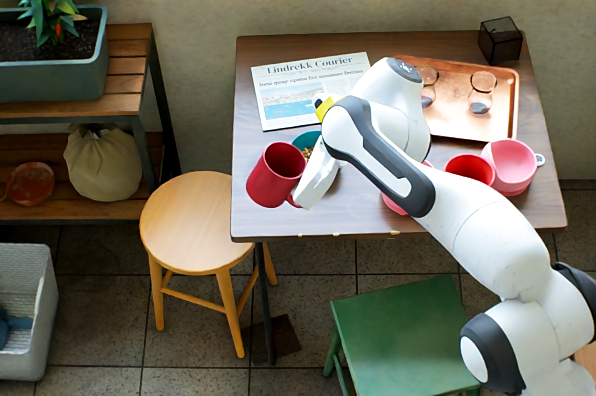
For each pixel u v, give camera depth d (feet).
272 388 8.453
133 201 8.632
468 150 6.961
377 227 6.590
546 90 8.592
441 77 7.378
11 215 8.577
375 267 9.157
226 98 8.746
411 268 9.139
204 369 8.577
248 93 7.337
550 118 8.915
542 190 6.735
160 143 9.016
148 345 8.730
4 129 9.121
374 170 4.515
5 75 7.135
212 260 7.551
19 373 8.335
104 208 8.595
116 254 9.317
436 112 7.171
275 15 7.883
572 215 9.442
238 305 8.307
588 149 9.292
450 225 4.272
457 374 6.990
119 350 8.706
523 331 4.018
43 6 7.014
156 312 8.558
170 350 8.696
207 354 8.665
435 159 6.920
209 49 8.219
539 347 4.019
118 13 7.863
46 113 7.379
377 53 7.550
